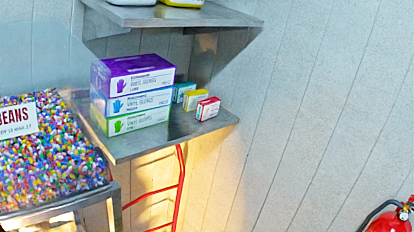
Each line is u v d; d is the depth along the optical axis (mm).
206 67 1237
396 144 776
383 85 785
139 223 1483
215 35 1179
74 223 1070
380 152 810
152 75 835
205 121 1026
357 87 838
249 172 1161
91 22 793
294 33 951
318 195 966
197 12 830
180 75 1275
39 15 714
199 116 1007
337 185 915
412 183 748
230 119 1083
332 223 940
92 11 782
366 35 799
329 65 887
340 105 880
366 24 794
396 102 765
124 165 1237
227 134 1210
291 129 1009
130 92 793
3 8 601
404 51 734
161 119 938
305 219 1013
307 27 918
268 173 1098
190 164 1407
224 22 833
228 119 1080
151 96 861
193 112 1063
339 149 898
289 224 1065
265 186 1116
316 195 972
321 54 900
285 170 1045
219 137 1244
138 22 616
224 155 1240
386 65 773
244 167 1176
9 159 465
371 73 805
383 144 802
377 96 801
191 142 1374
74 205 537
